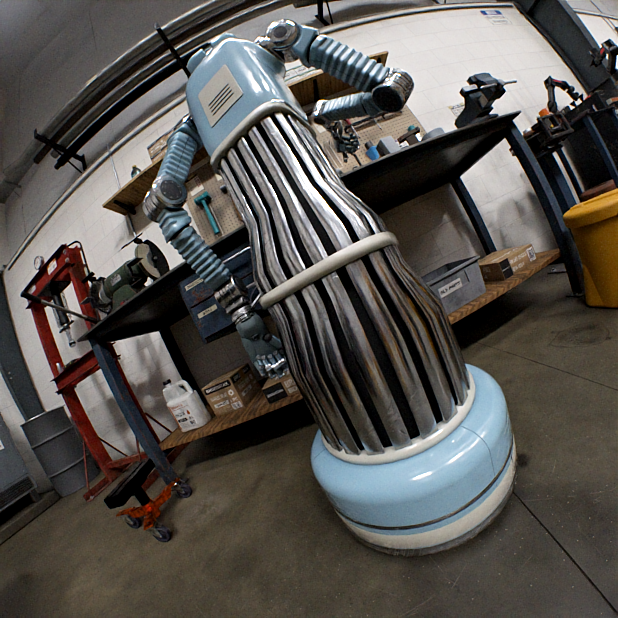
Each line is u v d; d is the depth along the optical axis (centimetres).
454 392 38.4
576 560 15.5
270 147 43.4
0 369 171.1
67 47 187.7
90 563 57.4
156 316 142.9
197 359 175.3
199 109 49.2
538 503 28.9
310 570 41.5
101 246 178.8
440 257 152.2
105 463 146.7
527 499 31.3
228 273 62.2
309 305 41.6
